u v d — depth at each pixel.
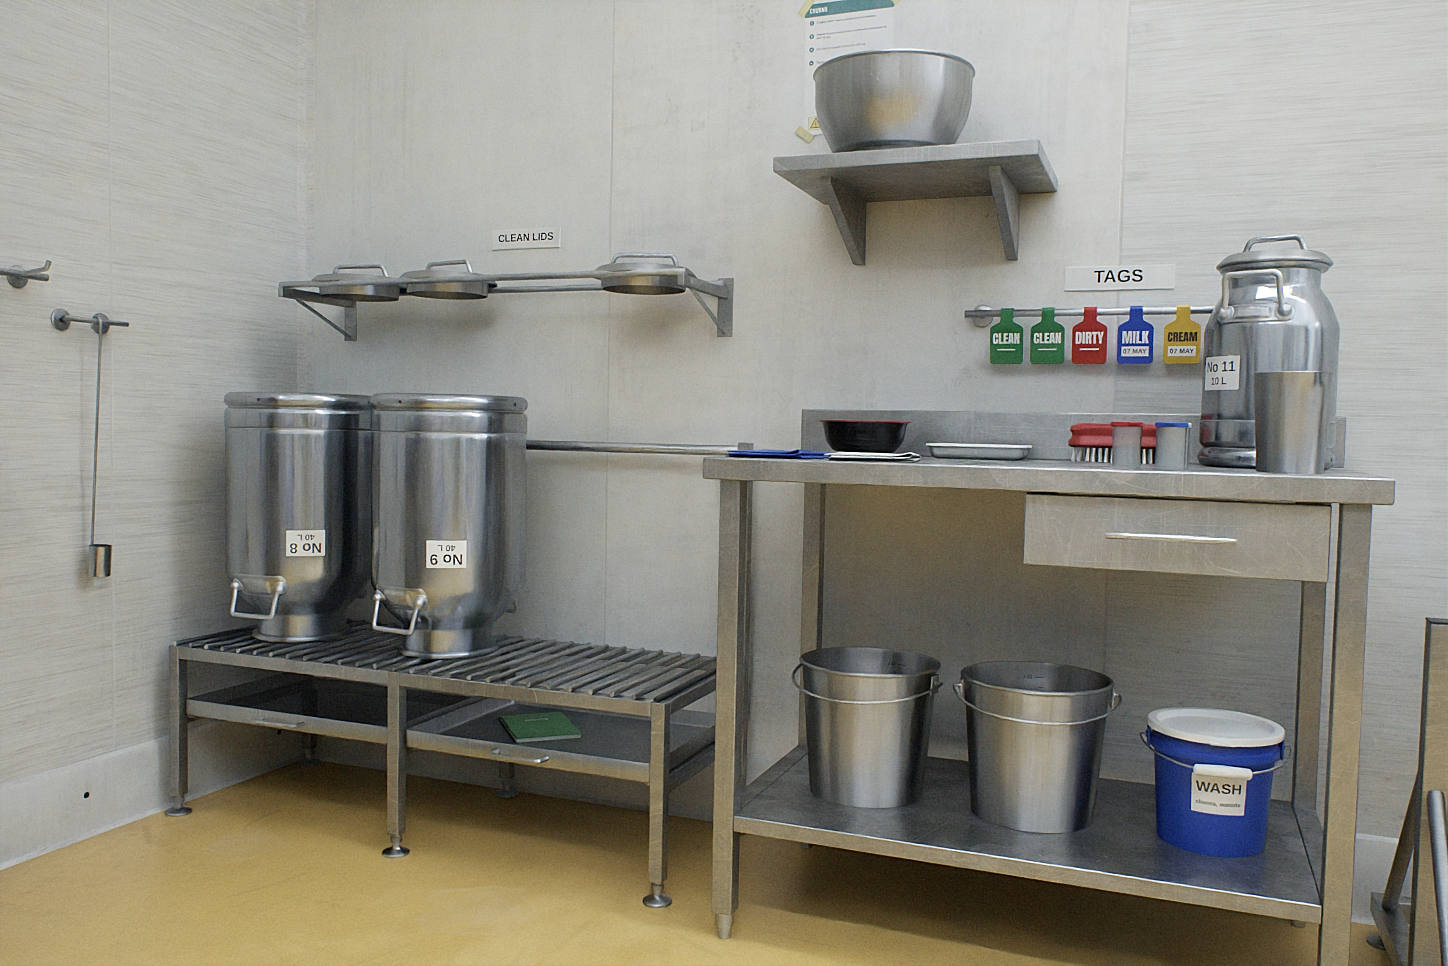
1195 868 1.915
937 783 2.349
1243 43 2.325
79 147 2.551
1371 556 2.279
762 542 2.750
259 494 2.674
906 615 2.629
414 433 2.507
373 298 3.070
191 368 2.862
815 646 2.591
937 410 2.583
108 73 2.613
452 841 2.630
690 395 2.803
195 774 2.900
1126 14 2.404
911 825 2.095
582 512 2.926
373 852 2.553
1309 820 2.168
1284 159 2.306
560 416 2.938
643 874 2.459
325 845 2.589
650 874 2.303
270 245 3.092
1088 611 2.481
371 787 3.004
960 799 2.249
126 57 2.654
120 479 2.683
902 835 2.043
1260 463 1.862
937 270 2.570
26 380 2.455
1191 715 2.136
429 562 2.517
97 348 2.612
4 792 2.427
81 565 2.596
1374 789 2.294
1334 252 2.280
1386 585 2.271
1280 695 2.349
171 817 2.749
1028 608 2.528
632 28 2.819
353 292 2.879
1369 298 2.261
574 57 2.881
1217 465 2.090
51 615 2.531
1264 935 2.220
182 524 2.855
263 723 2.628
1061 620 2.503
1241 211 2.339
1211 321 2.114
